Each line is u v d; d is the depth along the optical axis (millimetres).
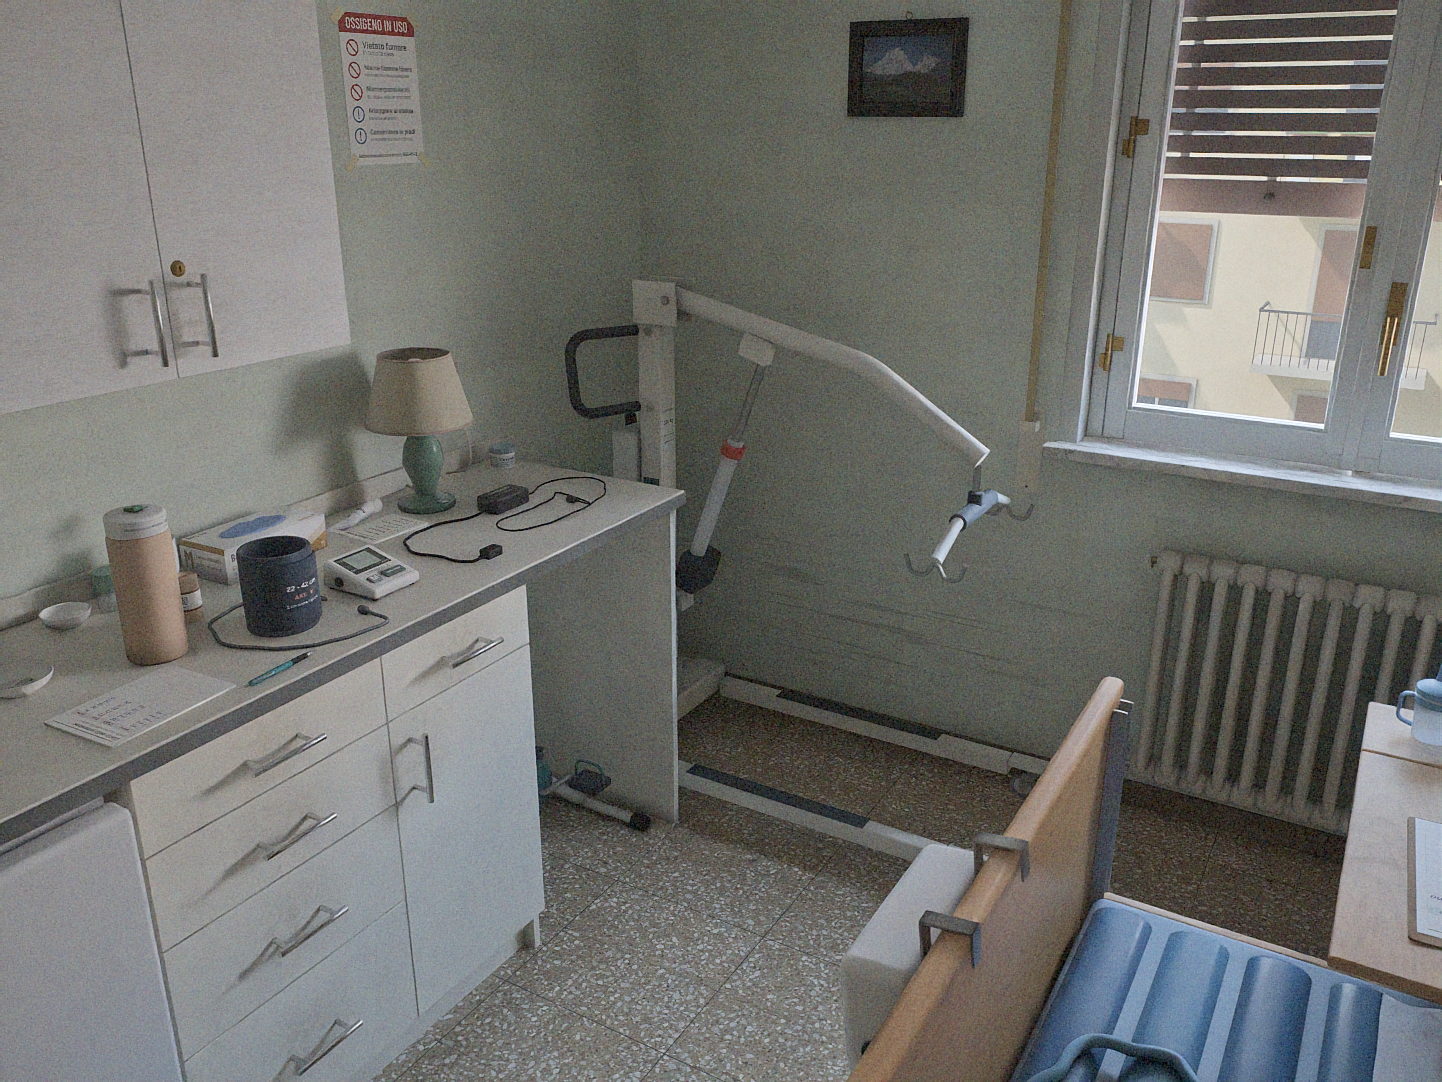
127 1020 1622
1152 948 1799
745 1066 2254
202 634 1966
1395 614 2545
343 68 2396
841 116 2983
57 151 1699
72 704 1732
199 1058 1794
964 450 2659
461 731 2196
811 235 3119
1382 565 2640
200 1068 1799
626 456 3122
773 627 3550
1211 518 2801
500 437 3013
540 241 3016
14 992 1471
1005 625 3156
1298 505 2694
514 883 2426
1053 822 1606
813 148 3046
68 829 1524
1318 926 2647
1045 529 3021
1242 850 2919
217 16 1878
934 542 3193
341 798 1958
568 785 3010
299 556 1938
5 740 1633
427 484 2571
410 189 2608
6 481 1956
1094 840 1926
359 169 2477
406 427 2443
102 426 2084
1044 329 2875
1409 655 2665
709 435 3469
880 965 1323
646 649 2901
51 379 1748
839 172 3028
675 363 3457
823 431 3270
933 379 3060
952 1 2764
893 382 2706
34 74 1654
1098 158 2699
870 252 3048
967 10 2753
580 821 3032
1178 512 2837
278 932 1889
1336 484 2594
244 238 1990
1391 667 2569
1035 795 1555
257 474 2386
